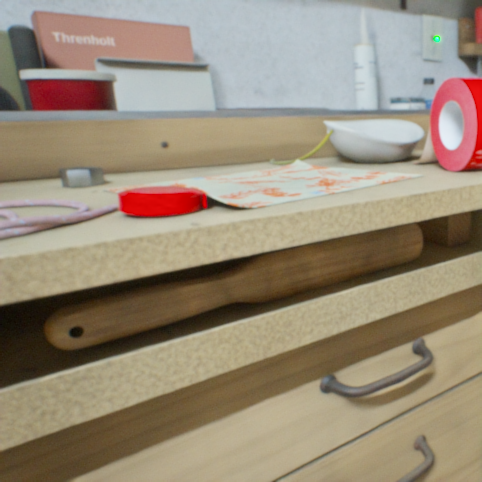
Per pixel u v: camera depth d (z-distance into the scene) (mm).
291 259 412
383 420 581
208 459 441
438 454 664
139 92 771
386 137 703
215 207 346
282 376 476
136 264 271
